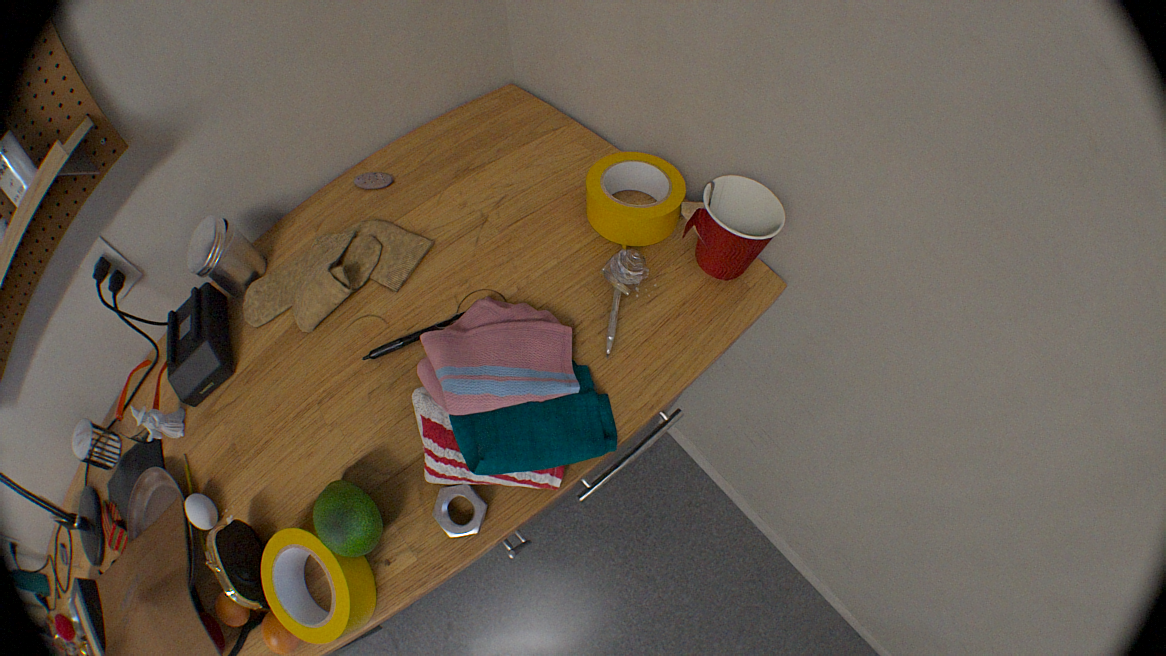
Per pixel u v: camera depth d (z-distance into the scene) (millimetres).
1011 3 68
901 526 487
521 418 325
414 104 547
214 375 351
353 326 408
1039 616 190
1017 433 232
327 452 344
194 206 359
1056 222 130
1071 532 155
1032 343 191
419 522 320
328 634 221
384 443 352
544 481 323
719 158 420
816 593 977
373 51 420
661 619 979
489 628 961
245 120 347
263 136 388
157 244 331
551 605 1003
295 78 363
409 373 384
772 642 914
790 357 539
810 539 843
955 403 306
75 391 250
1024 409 217
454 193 494
